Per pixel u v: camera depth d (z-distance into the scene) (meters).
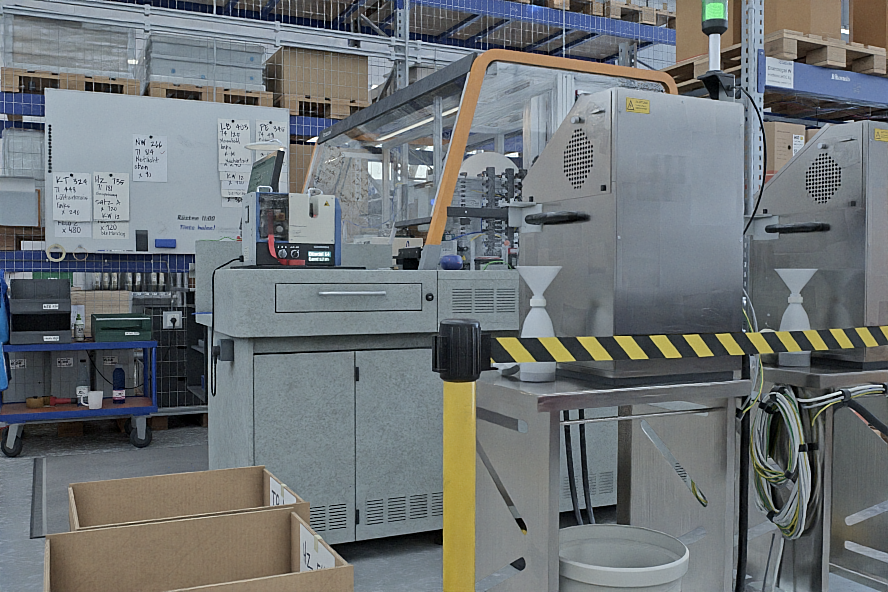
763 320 2.369
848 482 2.503
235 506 1.957
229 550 1.573
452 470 1.529
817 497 2.017
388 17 6.841
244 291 2.694
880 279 2.094
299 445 2.830
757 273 2.388
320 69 5.886
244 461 2.812
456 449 1.526
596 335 1.791
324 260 3.011
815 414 2.021
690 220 1.819
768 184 2.350
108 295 5.319
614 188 1.731
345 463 2.903
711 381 1.837
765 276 2.361
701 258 1.835
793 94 4.724
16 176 4.979
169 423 5.709
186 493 1.906
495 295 3.088
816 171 2.201
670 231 1.796
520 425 3.206
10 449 4.601
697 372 1.840
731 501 1.870
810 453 2.035
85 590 1.466
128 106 5.278
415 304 2.948
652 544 1.909
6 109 5.041
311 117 5.872
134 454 4.677
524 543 1.744
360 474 2.928
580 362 1.845
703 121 1.829
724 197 1.860
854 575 2.463
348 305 2.840
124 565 1.493
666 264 1.793
